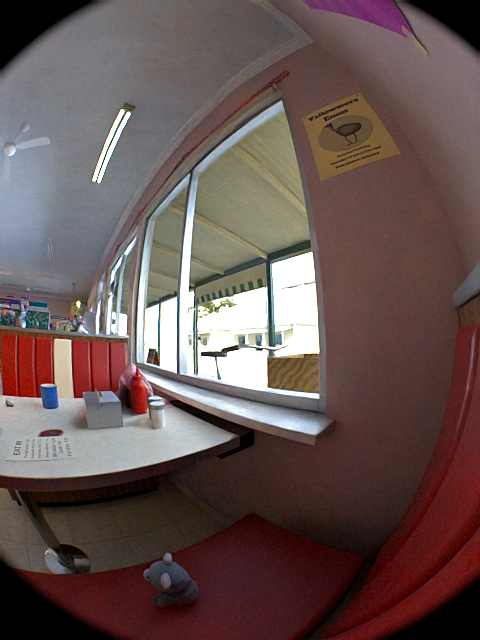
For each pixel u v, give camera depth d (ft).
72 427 1.516
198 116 4.602
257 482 2.233
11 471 0.467
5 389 2.222
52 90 1.588
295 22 1.320
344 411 1.666
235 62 2.836
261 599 0.502
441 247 1.173
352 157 1.705
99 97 2.869
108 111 3.547
